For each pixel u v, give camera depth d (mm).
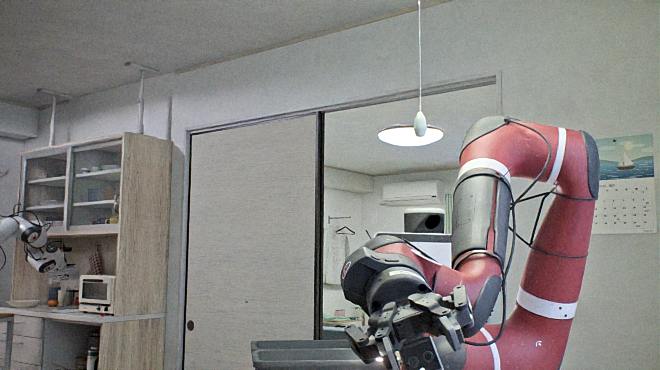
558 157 1104
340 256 8159
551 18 2546
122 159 3657
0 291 4868
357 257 748
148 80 4162
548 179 1136
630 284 2277
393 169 8201
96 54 3684
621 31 2379
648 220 2260
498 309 7576
